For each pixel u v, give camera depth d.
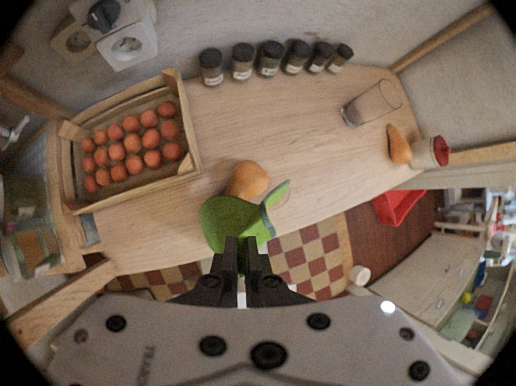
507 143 0.136
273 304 0.059
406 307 0.831
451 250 1.048
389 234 1.435
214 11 0.191
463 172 0.334
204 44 0.265
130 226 0.320
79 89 0.201
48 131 0.195
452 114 0.325
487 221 0.861
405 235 1.482
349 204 0.407
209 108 0.361
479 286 0.614
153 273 1.080
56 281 0.539
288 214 0.380
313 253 1.289
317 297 1.283
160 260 0.329
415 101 0.454
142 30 0.122
